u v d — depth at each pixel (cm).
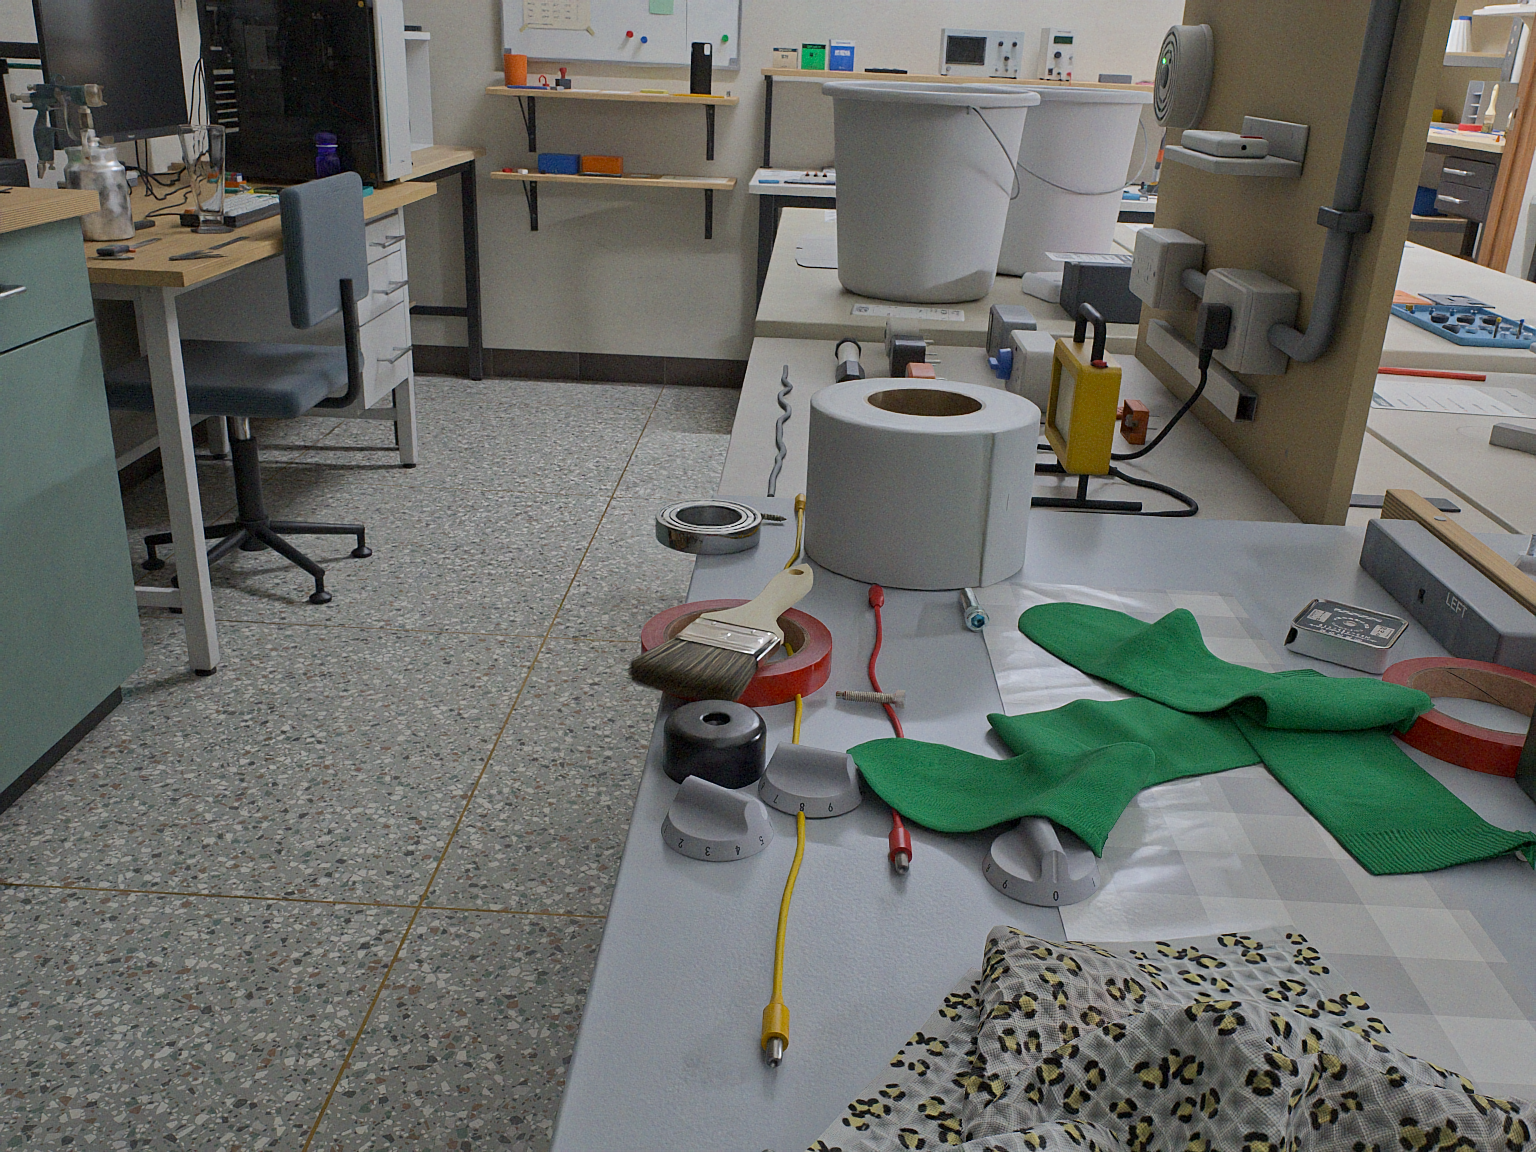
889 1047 46.9
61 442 199.3
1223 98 136.9
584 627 270.8
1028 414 87.8
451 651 257.7
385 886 186.2
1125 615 83.7
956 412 93.1
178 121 287.6
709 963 50.8
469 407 426.0
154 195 284.4
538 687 245.0
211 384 255.9
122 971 167.3
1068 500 110.3
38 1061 152.4
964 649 78.6
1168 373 152.4
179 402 225.1
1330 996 49.6
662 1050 46.3
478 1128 145.8
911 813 60.4
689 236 445.8
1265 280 117.3
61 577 201.2
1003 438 84.2
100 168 229.2
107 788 206.9
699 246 446.9
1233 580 91.0
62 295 197.6
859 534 86.7
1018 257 209.2
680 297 453.4
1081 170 202.5
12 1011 159.8
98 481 210.4
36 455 193.0
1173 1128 41.3
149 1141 142.2
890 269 184.2
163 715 229.3
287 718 230.1
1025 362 137.3
